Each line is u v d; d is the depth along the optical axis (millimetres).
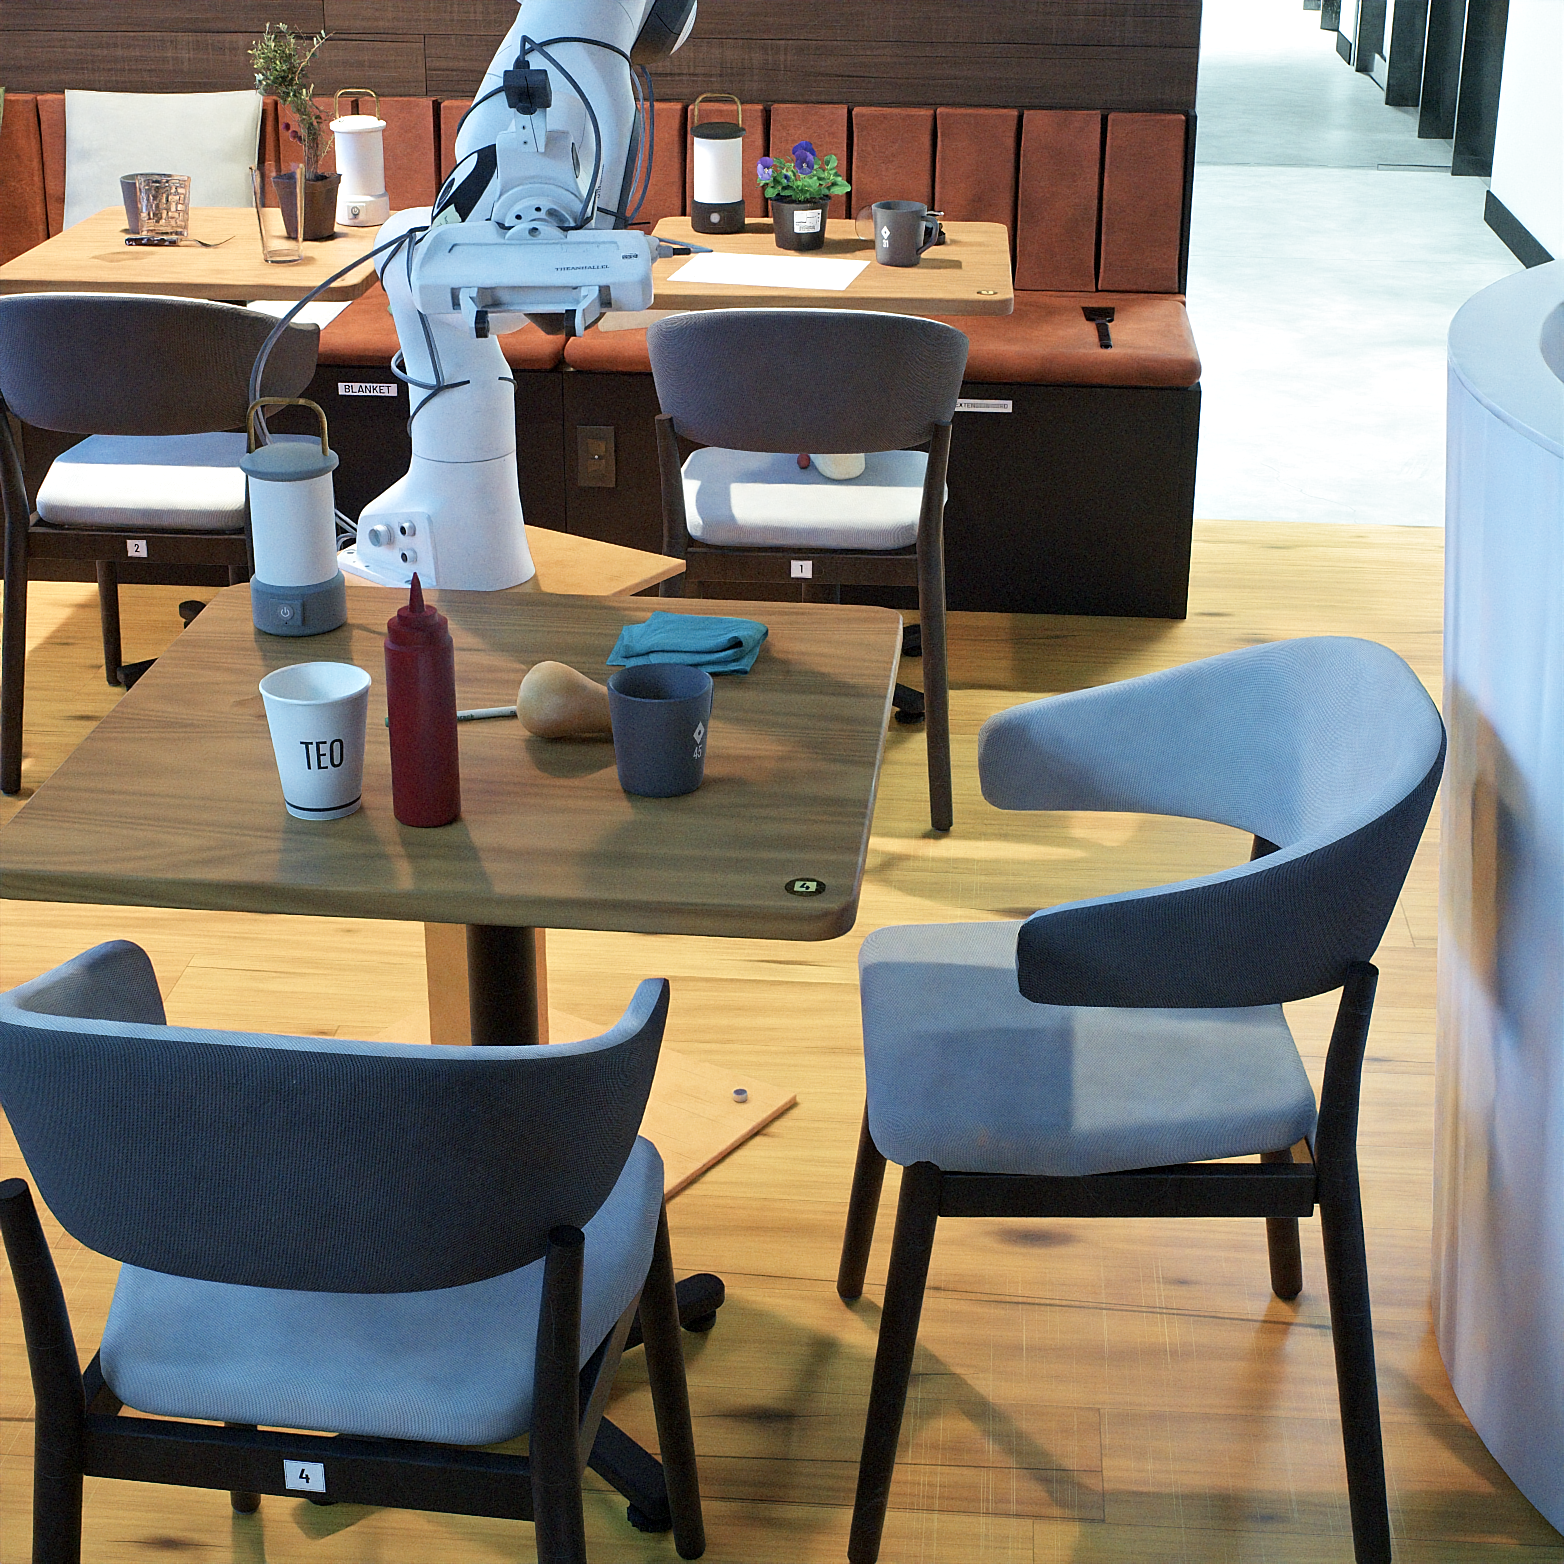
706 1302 2678
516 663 2422
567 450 4724
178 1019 3315
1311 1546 2385
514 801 2125
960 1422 2556
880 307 3875
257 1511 2423
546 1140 1721
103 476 3969
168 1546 2375
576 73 2367
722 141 4239
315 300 3939
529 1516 1861
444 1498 1865
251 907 1988
